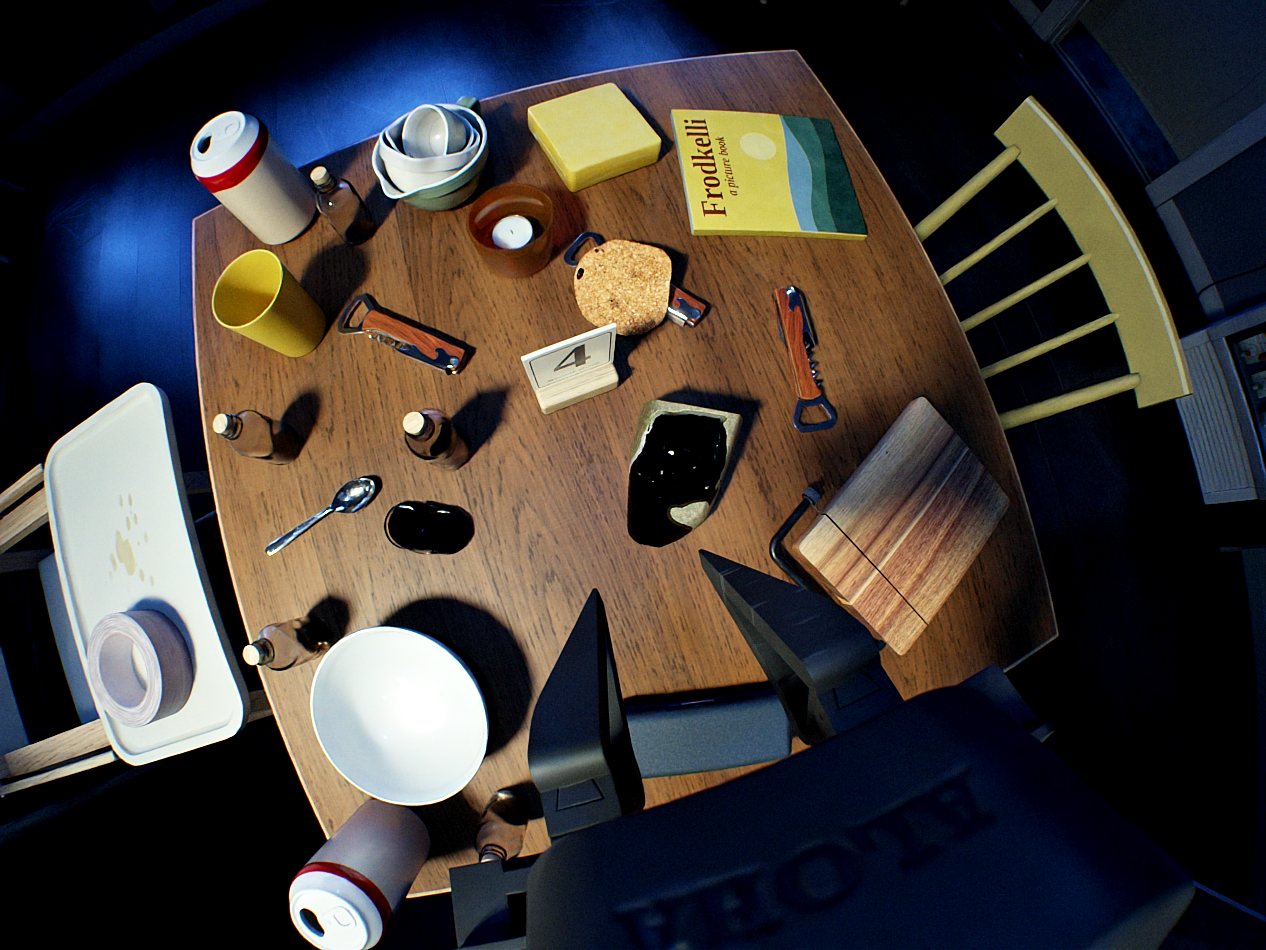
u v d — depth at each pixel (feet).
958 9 5.035
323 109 4.258
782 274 1.581
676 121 1.600
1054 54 5.098
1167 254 4.694
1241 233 3.708
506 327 1.514
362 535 1.418
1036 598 1.494
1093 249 1.505
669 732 1.277
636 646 1.420
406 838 1.165
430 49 4.405
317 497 1.424
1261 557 3.566
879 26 4.809
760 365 1.537
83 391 3.763
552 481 1.465
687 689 1.411
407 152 1.333
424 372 1.485
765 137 1.611
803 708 0.493
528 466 1.467
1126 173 4.836
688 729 1.281
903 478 1.446
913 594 1.404
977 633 1.469
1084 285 4.462
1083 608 3.989
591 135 1.498
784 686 0.500
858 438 1.525
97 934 2.978
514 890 0.329
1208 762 3.838
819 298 1.577
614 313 1.495
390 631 1.237
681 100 1.660
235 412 1.440
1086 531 4.087
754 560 1.465
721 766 1.274
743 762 1.277
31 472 1.348
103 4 3.254
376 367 1.480
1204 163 3.788
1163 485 4.222
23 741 1.401
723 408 1.514
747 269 1.576
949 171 4.514
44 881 2.995
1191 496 4.239
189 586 1.393
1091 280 4.482
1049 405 1.865
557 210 1.572
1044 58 5.047
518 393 1.491
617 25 4.544
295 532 1.388
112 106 4.221
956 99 4.703
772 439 1.510
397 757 1.282
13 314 3.809
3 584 2.120
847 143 1.677
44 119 4.014
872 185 1.655
